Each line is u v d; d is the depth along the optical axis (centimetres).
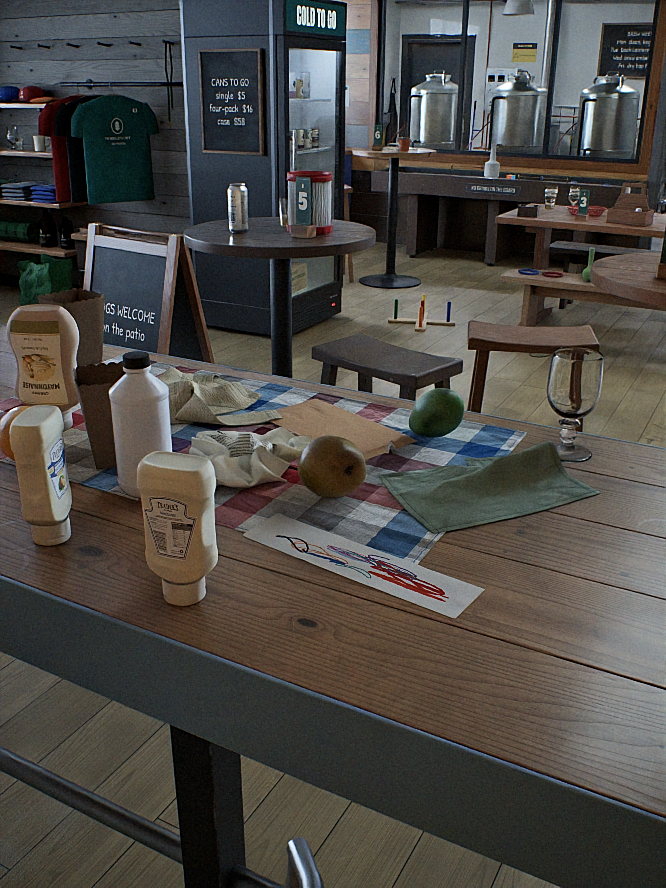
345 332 562.2
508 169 795.4
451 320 593.4
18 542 92.9
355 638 77.4
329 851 181.4
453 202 832.0
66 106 531.1
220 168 518.0
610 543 93.9
